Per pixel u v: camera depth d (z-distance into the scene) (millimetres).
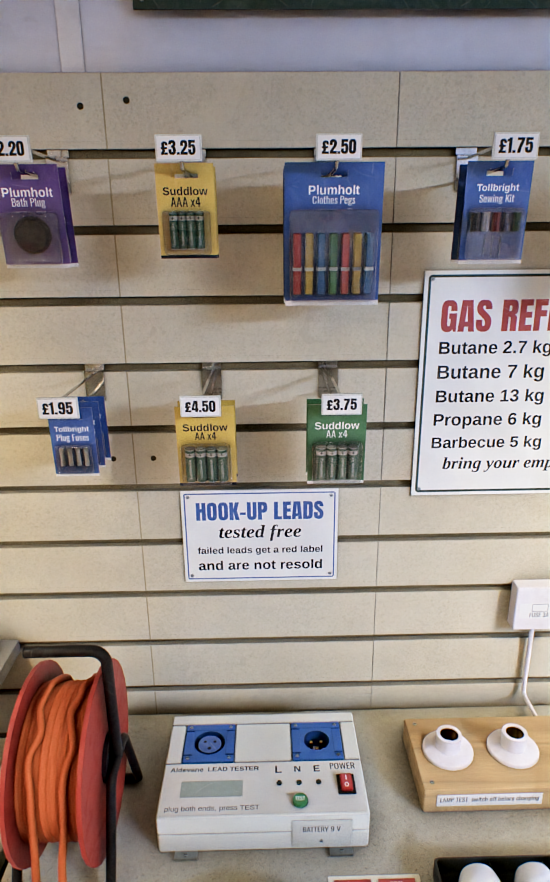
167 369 1005
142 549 1094
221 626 1148
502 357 995
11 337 972
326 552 1099
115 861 851
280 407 1018
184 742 1033
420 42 874
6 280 945
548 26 871
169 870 895
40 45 864
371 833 947
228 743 1026
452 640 1169
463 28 869
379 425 1045
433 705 1216
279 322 974
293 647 1166
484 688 1206
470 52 879
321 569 1110
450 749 1010
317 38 869
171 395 1007
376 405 1020
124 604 1128
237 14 858
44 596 1129
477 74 871
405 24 866
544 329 982
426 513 1084
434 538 1108
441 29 869
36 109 872
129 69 876
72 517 1071
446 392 1011
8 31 858
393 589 1141
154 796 1011
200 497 1060
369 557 1109
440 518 1088
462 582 1130
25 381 994
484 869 829
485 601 1144
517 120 891
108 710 863
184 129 885
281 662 1176
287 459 1047
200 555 1095
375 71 867
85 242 930
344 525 1088
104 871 895
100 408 937
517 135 725
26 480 1048
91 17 855
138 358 987
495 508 1084
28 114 874
